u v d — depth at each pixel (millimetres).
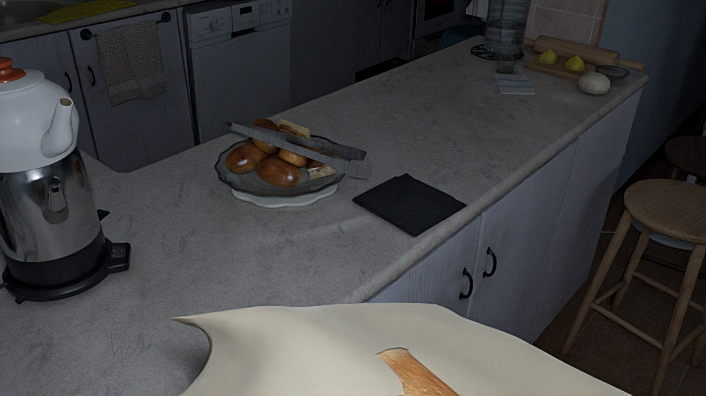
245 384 266
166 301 874
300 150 1090
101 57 2322
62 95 788
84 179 852
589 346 2030
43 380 744
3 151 738
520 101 1566
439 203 1112
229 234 1023
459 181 1195
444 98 1576
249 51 2839
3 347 791
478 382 278
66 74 2266
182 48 2637
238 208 1095
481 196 1147
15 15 2481
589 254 2060
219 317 292
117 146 2554
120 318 842
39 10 2486
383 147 1320
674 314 1648
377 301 967
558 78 1723
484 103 1550
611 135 1712
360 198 1108
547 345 2031
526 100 1573
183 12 2526
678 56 2763
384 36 4171
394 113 1484
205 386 290
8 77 749
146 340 806
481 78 1712
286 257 970
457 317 346
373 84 1657
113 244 961
